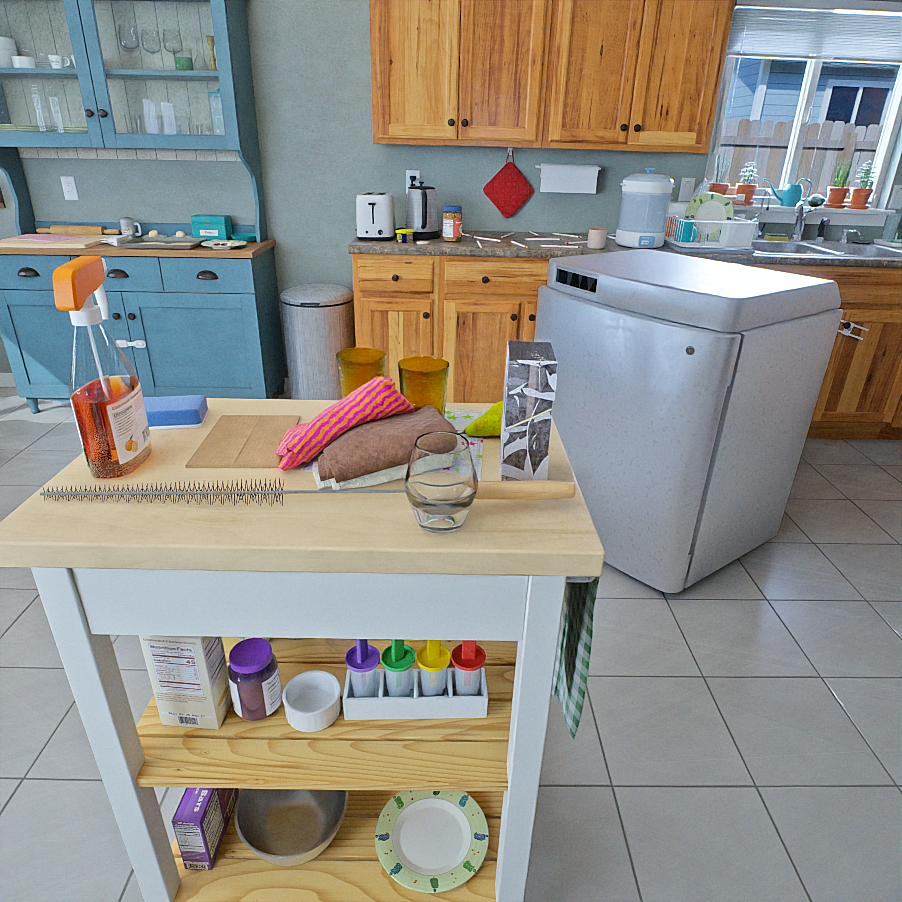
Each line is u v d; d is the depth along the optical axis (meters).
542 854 1.283
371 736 0.980
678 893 1.219
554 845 1.300
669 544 1.932
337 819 1.142
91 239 3.013
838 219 3.247
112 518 0.737
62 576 0.732
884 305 2.848
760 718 1.607
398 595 0.755
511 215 3.209
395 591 0.752
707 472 1.847
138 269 2.921
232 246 2.917
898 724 1.596
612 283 1.868
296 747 0.958
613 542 2.091
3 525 0.717
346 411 0.834
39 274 2.927
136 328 3.044
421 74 2.687
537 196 3.202
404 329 2.869
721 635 1.884
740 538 2.130
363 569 0.706
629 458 1.947
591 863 1.268
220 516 0.746
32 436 3.023
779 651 1.827
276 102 3.006
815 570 2.191
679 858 1.281
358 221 2.795
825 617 1.967
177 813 1.040
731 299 1.616
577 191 3.086
